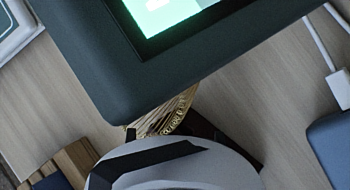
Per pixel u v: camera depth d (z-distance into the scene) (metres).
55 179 0.443
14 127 0.510
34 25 0.432
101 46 0.147
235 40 0.168
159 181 0.167
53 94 0.471
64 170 0.447
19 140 0.512
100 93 0.151
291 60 0.351
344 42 0.330
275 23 0.178
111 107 0.149
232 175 0.199
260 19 0.174
